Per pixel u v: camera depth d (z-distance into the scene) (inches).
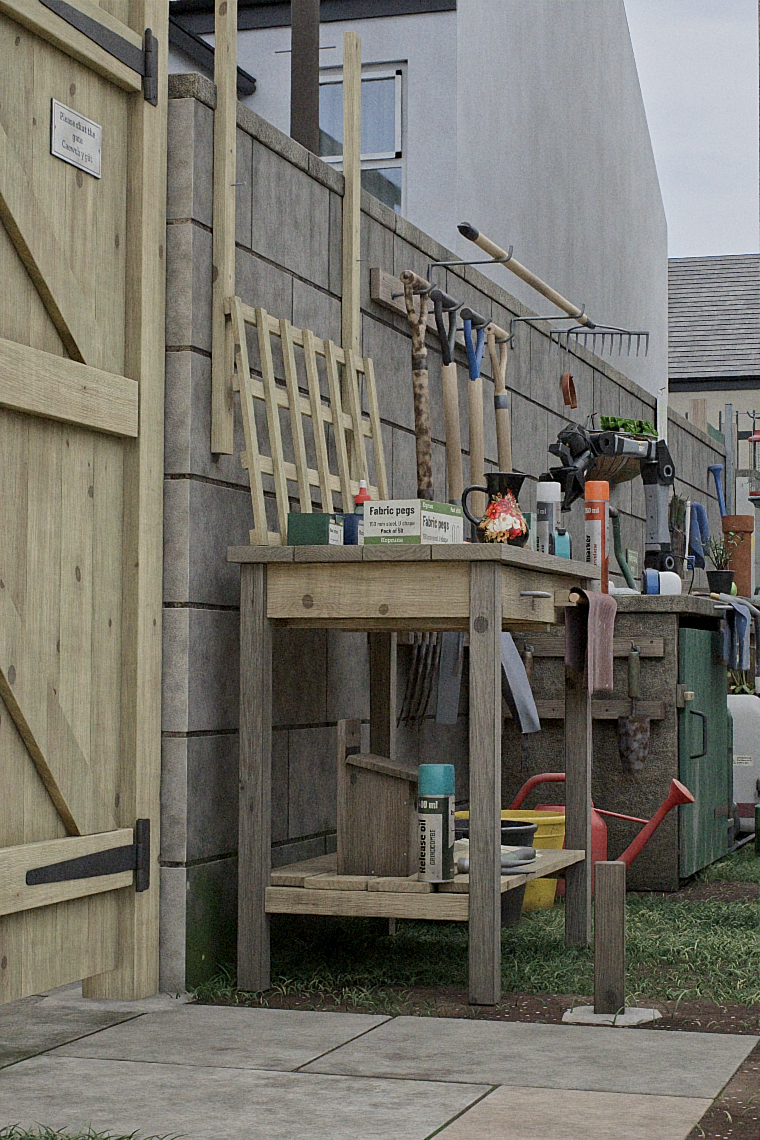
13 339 124.60
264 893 143.91
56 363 127.59
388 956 158.90
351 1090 110.30
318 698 167.97
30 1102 106.77
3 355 121.05
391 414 187.67
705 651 223.31
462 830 177.33
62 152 130.72
